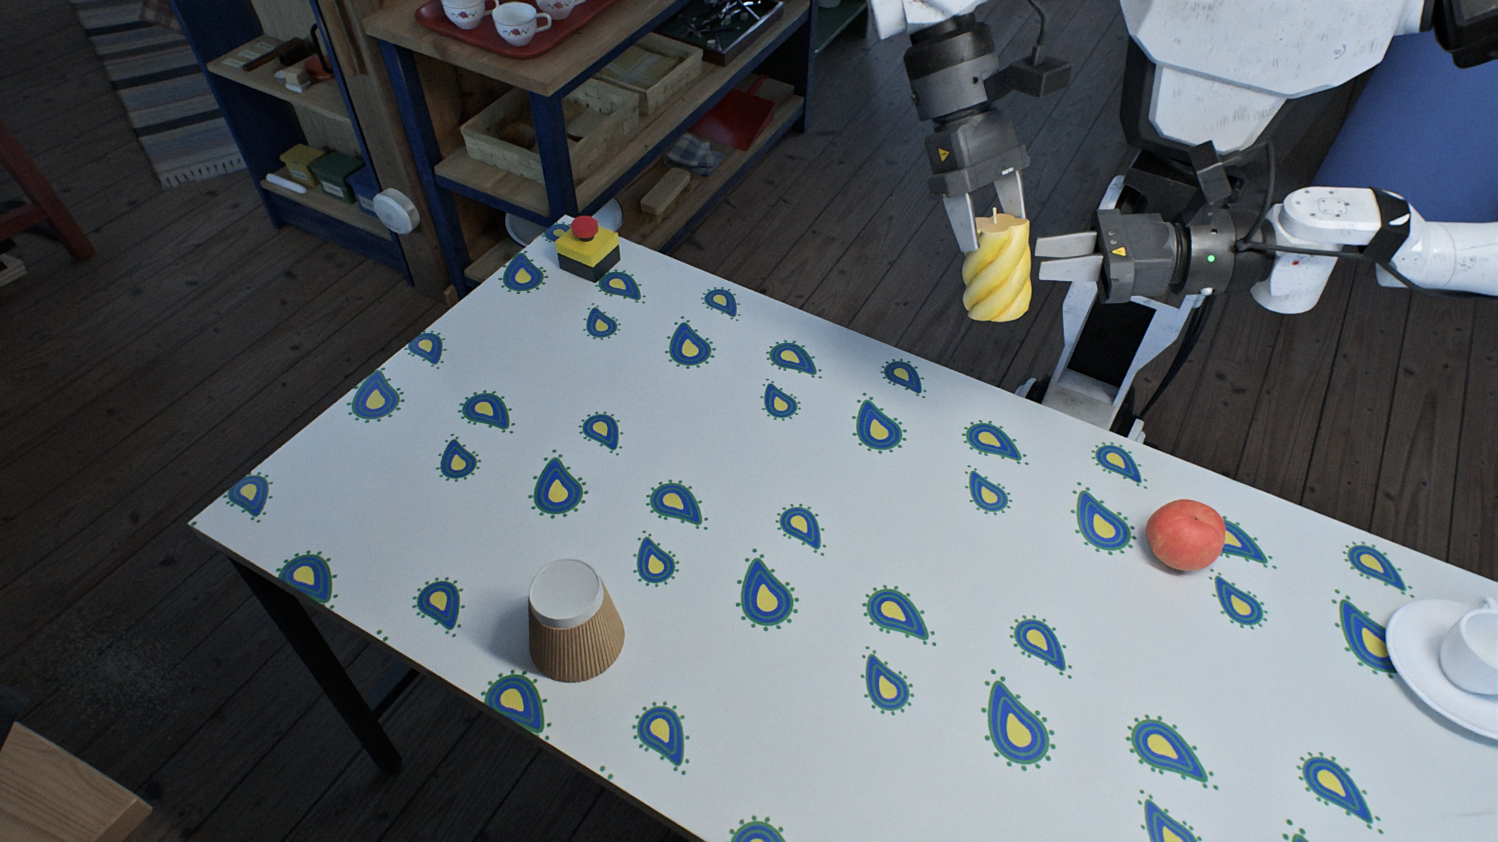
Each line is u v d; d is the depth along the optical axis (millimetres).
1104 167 3060
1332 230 948
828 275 2695
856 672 1056
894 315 2590
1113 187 1366
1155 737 1017
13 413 2299
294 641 1375
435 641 1072
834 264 2727
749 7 2720
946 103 957
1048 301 2637
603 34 1985
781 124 2986
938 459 1258
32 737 961
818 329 1418
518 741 1796
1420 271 962
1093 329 1439
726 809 958
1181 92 1151
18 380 2367
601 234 1469
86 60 3327
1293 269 987
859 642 1080
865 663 1063
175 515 2116
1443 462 2286
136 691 1852
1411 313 2627
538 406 1305
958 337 2537
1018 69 901
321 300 2579
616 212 2509
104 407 2316
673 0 2139
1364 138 2688
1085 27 3659
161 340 2467
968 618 1103
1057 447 1276
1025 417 1310
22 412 2301
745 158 2846
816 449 1265
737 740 1003
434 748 1785
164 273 2635
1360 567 1162
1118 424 1453
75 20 3492
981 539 1176
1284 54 1061
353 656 1903
